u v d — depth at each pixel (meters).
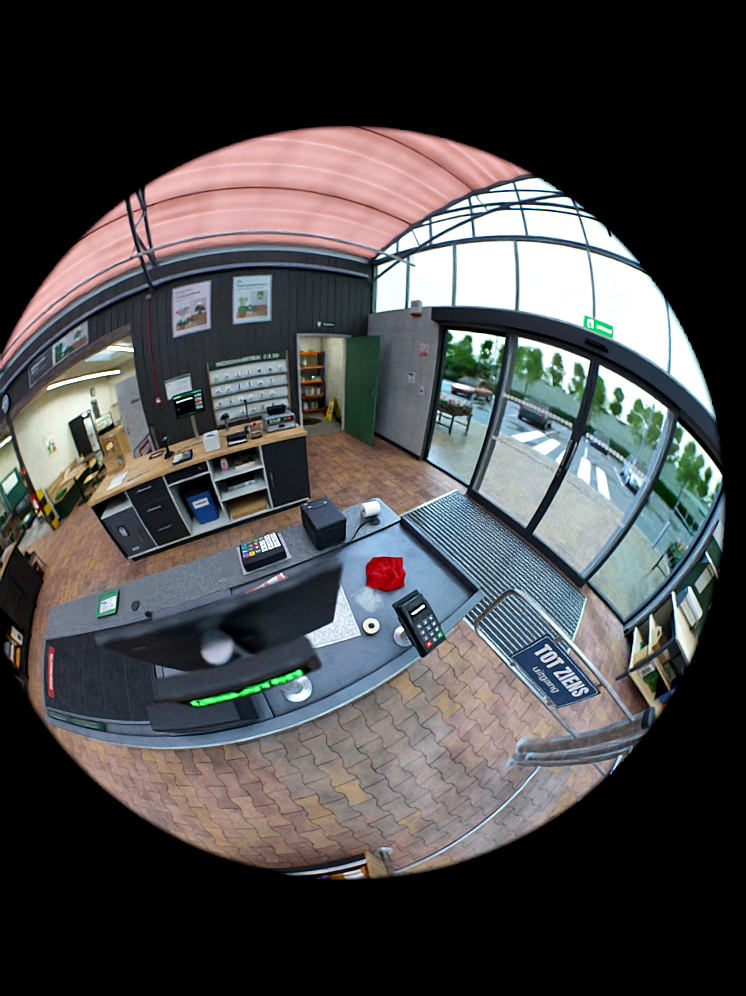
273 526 2.277
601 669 0.610
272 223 1.126
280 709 0.430
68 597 0.902
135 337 1.501
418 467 3.444
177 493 1.781
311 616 0.312
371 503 1.099
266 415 2.010
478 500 2.683
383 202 0.869
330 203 0.897
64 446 1.991
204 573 0.786
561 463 1.484
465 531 2.275
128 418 2.528
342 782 0.519
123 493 1.512
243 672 0.159
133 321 1.307
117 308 0.945
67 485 2.168
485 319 1.551
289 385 3.477
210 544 2.004
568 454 1.415
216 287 1.773
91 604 0.473
